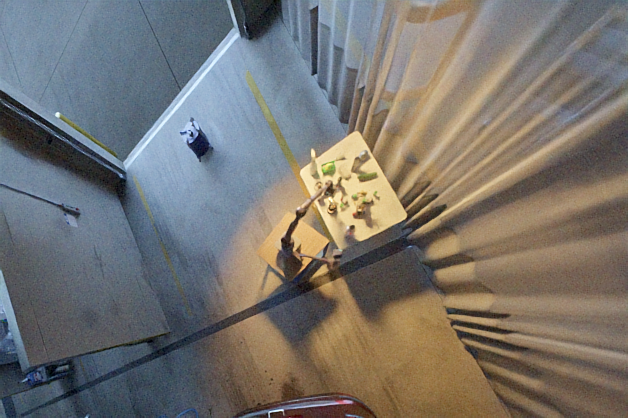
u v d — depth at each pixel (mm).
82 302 2713
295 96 2668
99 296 2964
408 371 2363
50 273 2522
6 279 2127
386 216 1782
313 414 2065
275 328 3025
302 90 2627
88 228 3307
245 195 3074
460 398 2183
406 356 2360
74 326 2502
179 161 3560
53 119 3028
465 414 2175
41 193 2865
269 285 3016
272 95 2794
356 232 1889
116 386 4859
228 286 3320
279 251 2168
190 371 3812
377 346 2478
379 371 2489
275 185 2868
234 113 3052
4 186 2490
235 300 3283
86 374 5400
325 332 2725
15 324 2066
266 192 2931
